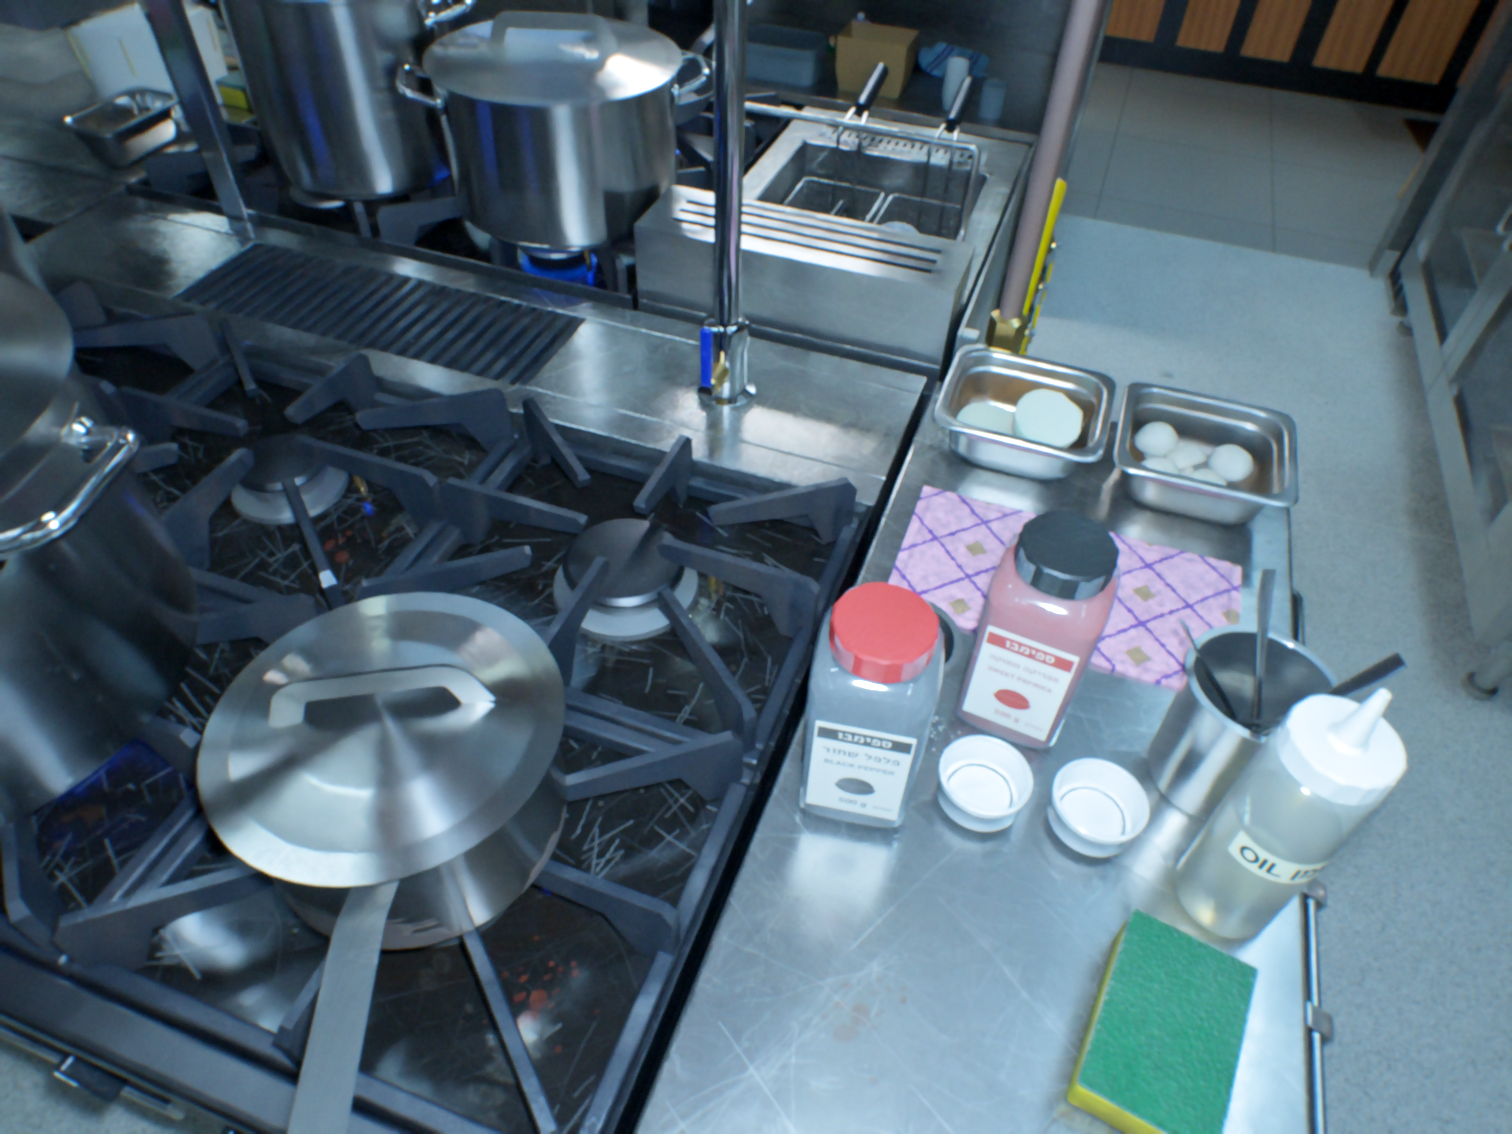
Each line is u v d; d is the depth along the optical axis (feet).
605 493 3.488
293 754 1.921
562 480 3.529
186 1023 2.149
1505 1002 5.173
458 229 4.792
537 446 3.496
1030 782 2.428
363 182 4.317
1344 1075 4.892
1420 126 13.532
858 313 3.853
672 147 4.182
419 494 3.197
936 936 2.274
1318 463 8.296
